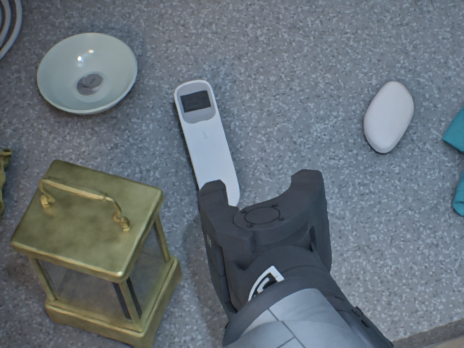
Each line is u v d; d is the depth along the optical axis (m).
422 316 1.018
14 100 1.144
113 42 1.145
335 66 1.165
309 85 1.152
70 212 0.900
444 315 1.018
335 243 1.057
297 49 1.176
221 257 0.838
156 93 1.147
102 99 1.134
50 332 1.011
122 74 1.143
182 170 1.099
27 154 1.110
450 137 1.104
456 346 1.484
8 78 1.158
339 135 1.120
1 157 1.090
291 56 1.172
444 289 1.032
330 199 1.082
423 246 1.055
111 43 1.147
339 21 1.196
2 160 1.072
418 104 1.139
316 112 1.135
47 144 1.116
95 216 0.898
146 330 0.978
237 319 0.633
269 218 0.817
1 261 1.048
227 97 1.145
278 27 1.192
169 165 1.102
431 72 1.160
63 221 0.896
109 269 0.874
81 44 1.150
